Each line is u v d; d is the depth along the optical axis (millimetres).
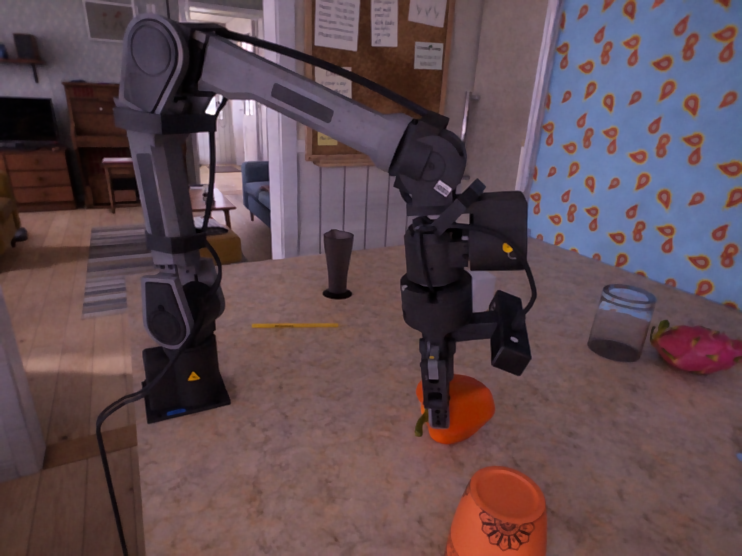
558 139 1296
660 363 745
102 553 1282
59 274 3169
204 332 572
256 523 434
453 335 493
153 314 527
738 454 543
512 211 413
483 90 1719
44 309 2663
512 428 578
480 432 569
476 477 372
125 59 427
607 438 568
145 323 537
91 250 3647
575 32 1204
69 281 3062
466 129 1762
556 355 755
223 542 414
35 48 4456
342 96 433
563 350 771
